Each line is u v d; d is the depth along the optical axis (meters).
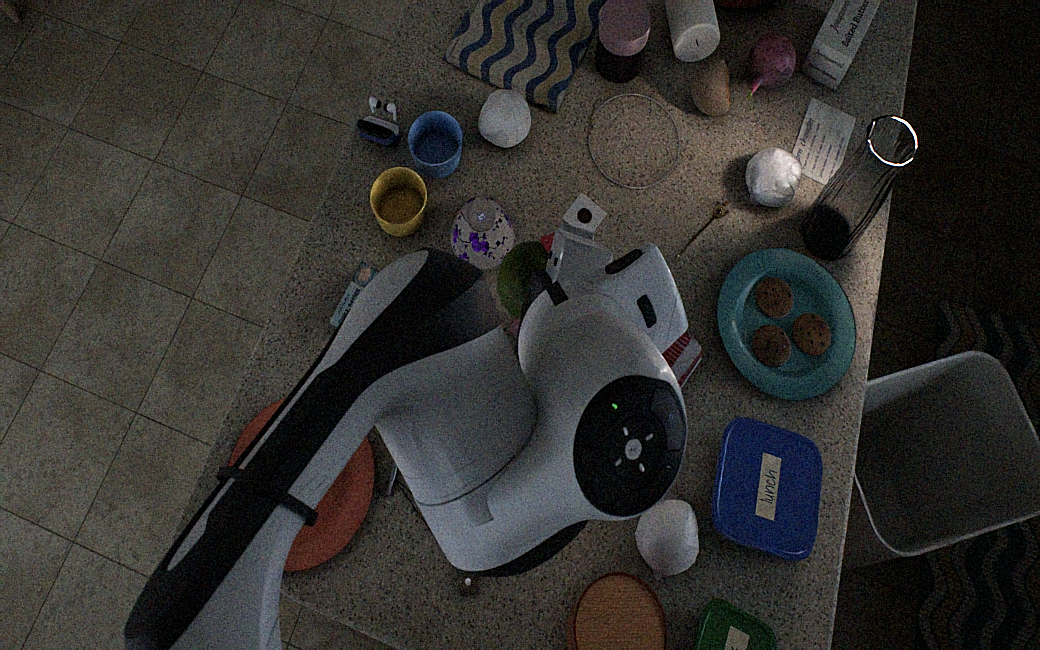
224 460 0.985
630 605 0.836
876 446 1.906
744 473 0.932
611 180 1.136
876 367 2.017
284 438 0.375
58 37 2.387
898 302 2.085
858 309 1.067
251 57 2.365
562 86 1.186
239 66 2.352
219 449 0.990
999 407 1.508
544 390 0.449
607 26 1.133
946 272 2.118
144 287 2.084
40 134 2.258
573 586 0.933
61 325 2.043
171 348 2.022
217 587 0.341
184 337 2.033
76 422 1.948
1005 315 2.073
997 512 1.534
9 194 2.185
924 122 2.297
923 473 1.769
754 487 0.926
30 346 2.021
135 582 1.811
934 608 1.799
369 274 1.063
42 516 1.864
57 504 1.874
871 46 1.232
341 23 2.415
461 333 0.417
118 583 1.810
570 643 0.868
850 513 1.461
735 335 1.038
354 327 0.419
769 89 1.201
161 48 2.375
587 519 0.426
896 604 1.806
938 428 1.693
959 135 2.281
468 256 1.074
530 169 1.145
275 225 2.155
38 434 1.936
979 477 1.594
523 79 1.198
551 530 0.435
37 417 1.952
